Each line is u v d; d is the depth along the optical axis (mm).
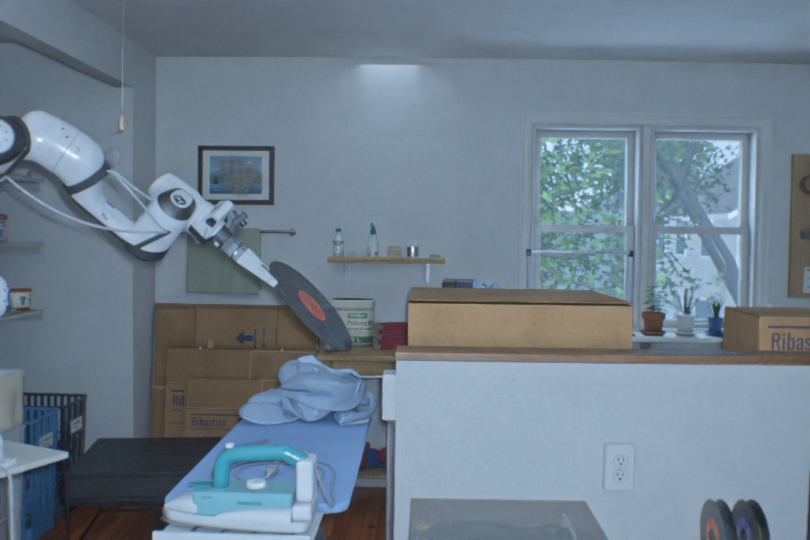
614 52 4129
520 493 2025
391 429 3470
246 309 4360
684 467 2012
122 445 3801
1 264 4079
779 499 2010
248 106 4367
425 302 2163
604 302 2136
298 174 4375
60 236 4066
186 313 4366
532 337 2144
